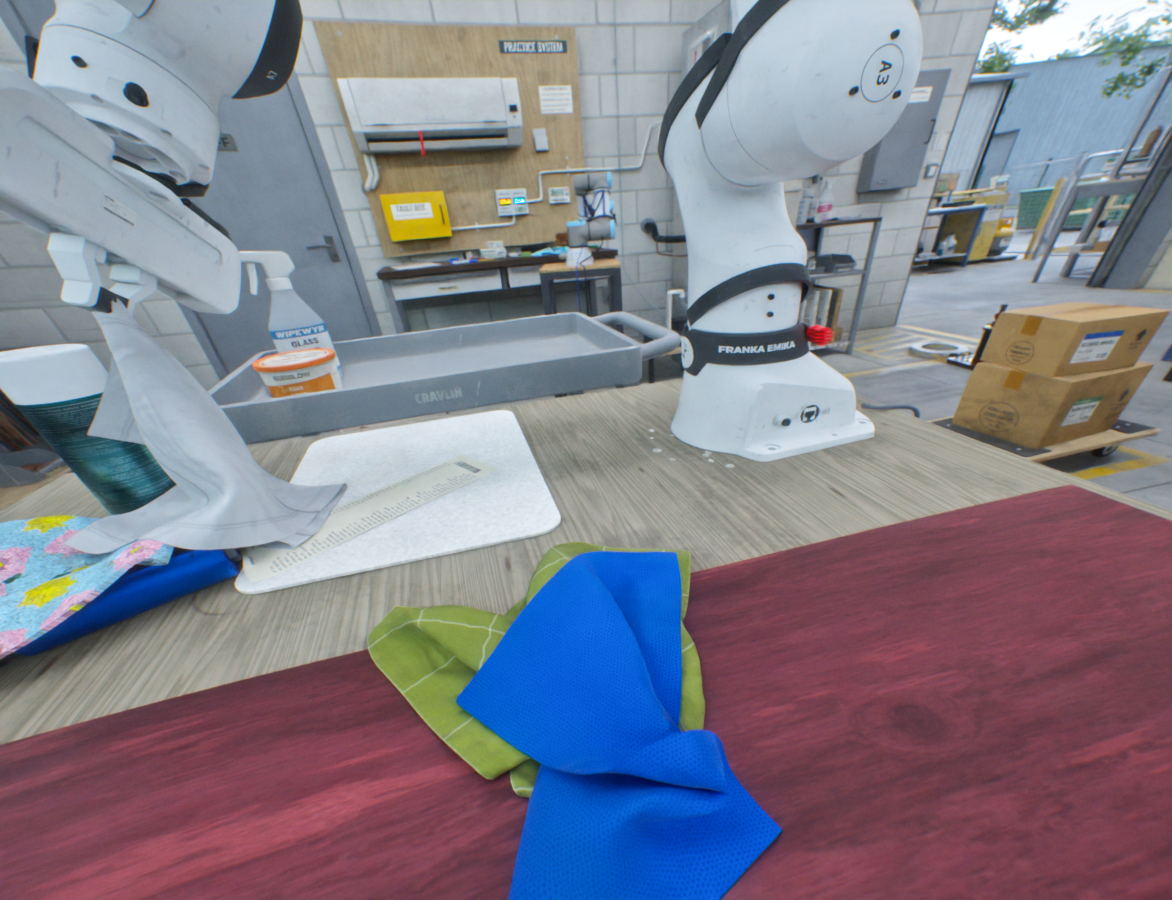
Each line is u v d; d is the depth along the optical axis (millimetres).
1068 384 1586
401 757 247
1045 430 1673
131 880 213
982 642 285
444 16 2339
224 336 2780
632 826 194
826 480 463
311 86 2340
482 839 212
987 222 6394
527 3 2393
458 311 3035
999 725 242
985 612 305
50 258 2424
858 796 217
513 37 2394
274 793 236
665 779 201
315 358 769
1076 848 200
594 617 276
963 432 1875
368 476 530
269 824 225
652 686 248
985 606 309
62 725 284
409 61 2339
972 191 6495
